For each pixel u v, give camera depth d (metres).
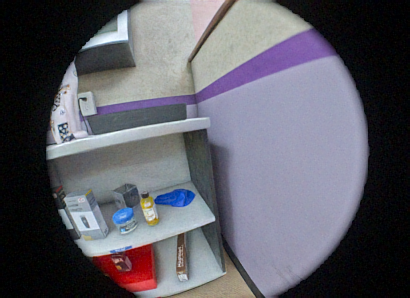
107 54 0.505
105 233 0.509
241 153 0.498
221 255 0.631
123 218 0.508
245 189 0.524
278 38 0.258
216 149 0.714
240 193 0.569
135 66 0.703
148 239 0.489
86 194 0.457
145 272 0.693
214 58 0.530
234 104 0.474
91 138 0.338
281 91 0.290
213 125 0.685
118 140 0.362
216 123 0.647
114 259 0.664
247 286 0.661
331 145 0.216
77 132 0.367
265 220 0.440
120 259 0.676
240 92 0.428
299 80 0.245
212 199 0.551
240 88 0.424
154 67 0.745
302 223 0.301
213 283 0.708
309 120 0.246
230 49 0.421
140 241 0.481
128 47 0.498
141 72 0.727
